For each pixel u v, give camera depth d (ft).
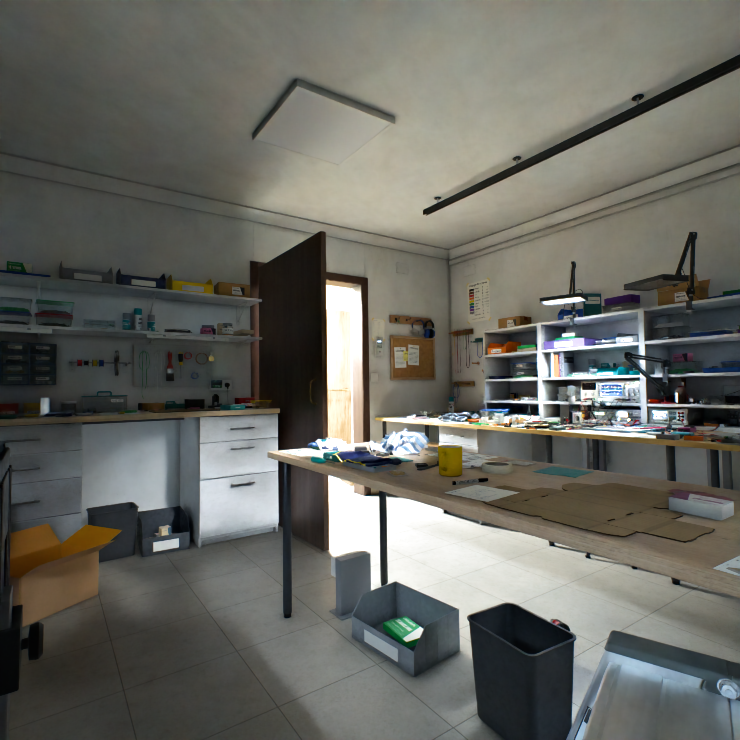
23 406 9.712
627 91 8.008
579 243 13.072
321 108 8.123
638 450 11.743
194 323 12.054
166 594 7.904
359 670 5.699
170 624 6.895
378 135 8.994
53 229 10.431
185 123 8.742
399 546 10.069
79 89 7.756
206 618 7.051
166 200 11.721
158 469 11.454
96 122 8.696
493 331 14.014
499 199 12.471
